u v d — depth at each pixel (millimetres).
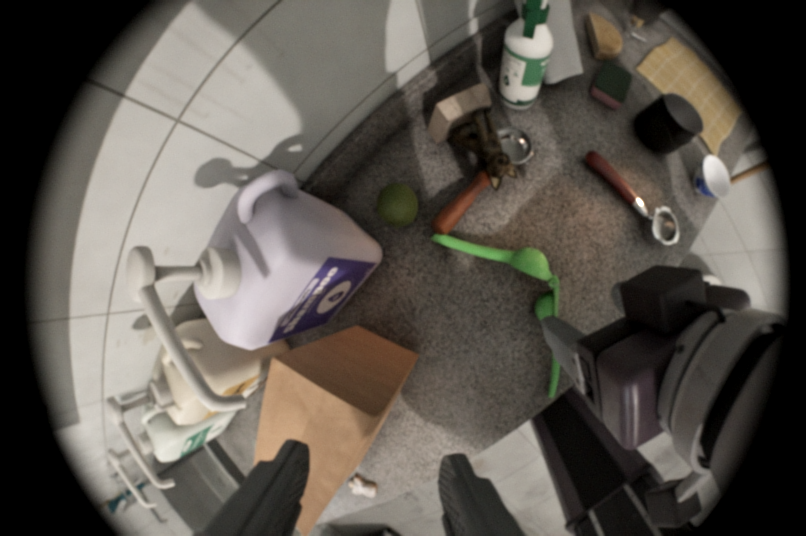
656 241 295
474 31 302
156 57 94
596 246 343
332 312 408
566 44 263
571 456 529
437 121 317
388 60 276
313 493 240
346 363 282
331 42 202
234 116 202
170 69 111
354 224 385
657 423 70
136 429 435
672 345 69
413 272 414
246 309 218
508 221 376
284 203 226
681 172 286
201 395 109
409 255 414
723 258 553
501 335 385
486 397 393
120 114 102
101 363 233
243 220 209
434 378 412
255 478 66
